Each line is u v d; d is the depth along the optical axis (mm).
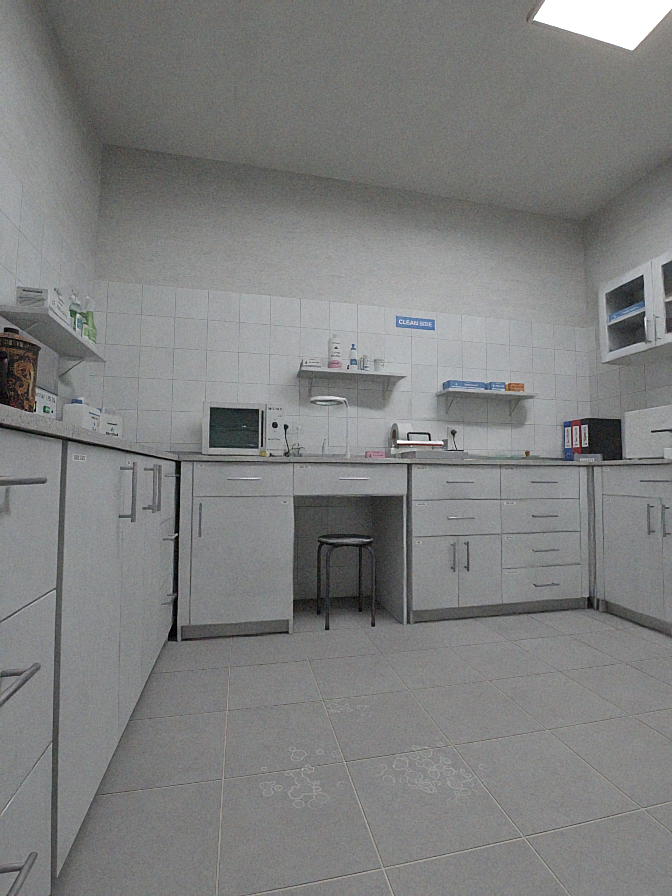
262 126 2474
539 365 3206
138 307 2589
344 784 1076
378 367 2730
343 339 2870
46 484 682
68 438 764
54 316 1577
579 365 3289
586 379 3296
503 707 1441
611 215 3103
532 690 1556
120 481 1106
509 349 3155
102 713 975
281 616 2088
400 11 1830
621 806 992
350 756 1187
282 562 2105
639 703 1456
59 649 744
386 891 789
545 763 1153
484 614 2398
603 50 1982
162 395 2591
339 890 790
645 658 1820
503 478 2407
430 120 2423
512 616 2386
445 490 2322
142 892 779
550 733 1292
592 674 1678
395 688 1575
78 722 827
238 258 2743
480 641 2025
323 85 2203
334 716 1388
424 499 2292
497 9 1813
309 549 2737
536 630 2167
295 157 2725
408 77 2152
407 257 3012
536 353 3206
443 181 2941
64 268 2111
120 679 1125
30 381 679
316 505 2764
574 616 2381
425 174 2873
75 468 803
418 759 1174
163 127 2477
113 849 871
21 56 1622
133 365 2563
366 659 1825
